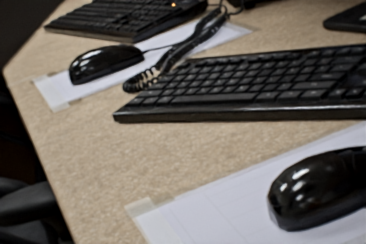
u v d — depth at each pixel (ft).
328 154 2.241
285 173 2.239
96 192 2.872
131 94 3.863
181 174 2.784
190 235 2.347
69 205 2.840
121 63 4.320
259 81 3.187
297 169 2.219
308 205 2.154
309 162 2.224
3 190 4.201
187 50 4.193
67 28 5.661
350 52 3.147
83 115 3.789
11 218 3.824
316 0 4.419
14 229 5.611
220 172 2.698
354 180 2.172
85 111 3.839
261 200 2.412
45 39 5.806
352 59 3.054
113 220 2.611
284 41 3.885
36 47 5.637
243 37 4.185
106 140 3.358
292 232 2.182
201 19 4.668
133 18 5.193
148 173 2.885
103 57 4.307
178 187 2.691
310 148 2.648
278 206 2.189
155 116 3.341
